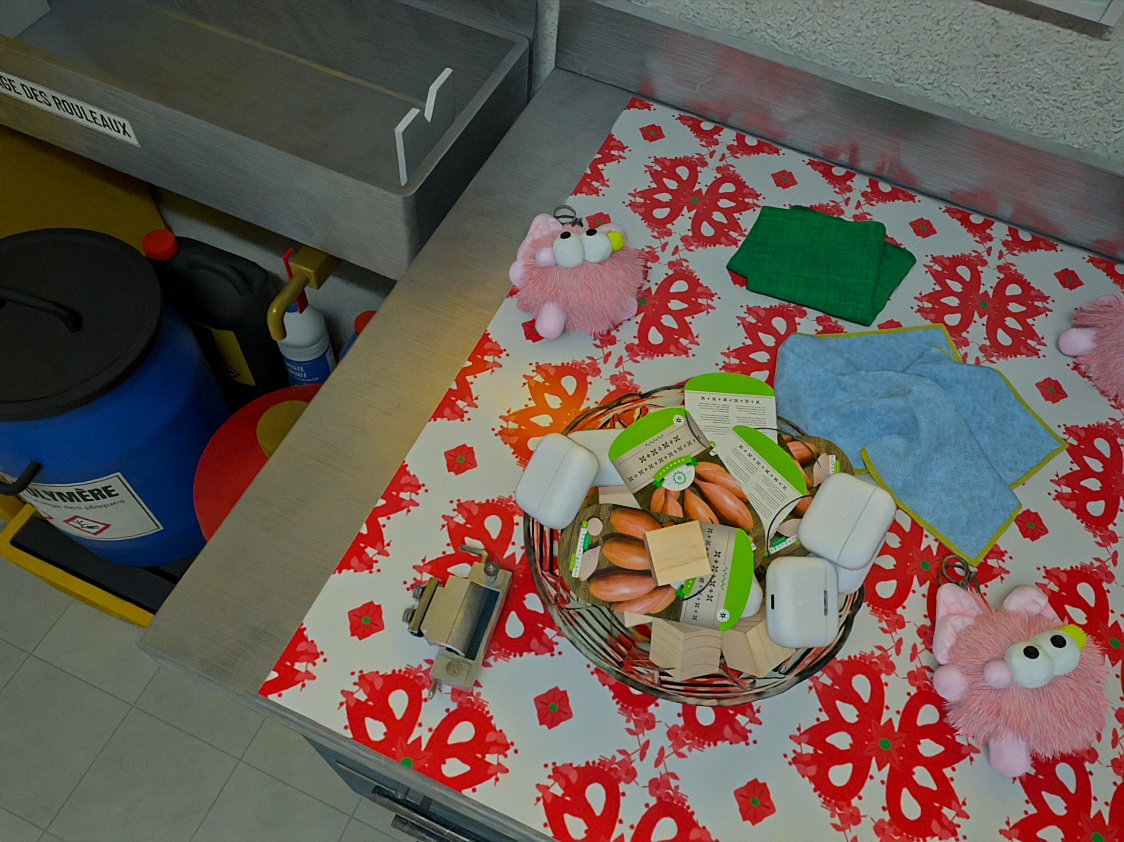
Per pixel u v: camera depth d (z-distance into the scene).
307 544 0.570
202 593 0.548
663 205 0.759
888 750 0.528
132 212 1.347
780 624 0.477
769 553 0.521
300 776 1.326
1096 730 0.509
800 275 0.701
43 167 1.159
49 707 1.351
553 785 0.503
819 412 0.644
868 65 0.754
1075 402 0.680
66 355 0.982
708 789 0.509
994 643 0.527
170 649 0.528
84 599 1.346
